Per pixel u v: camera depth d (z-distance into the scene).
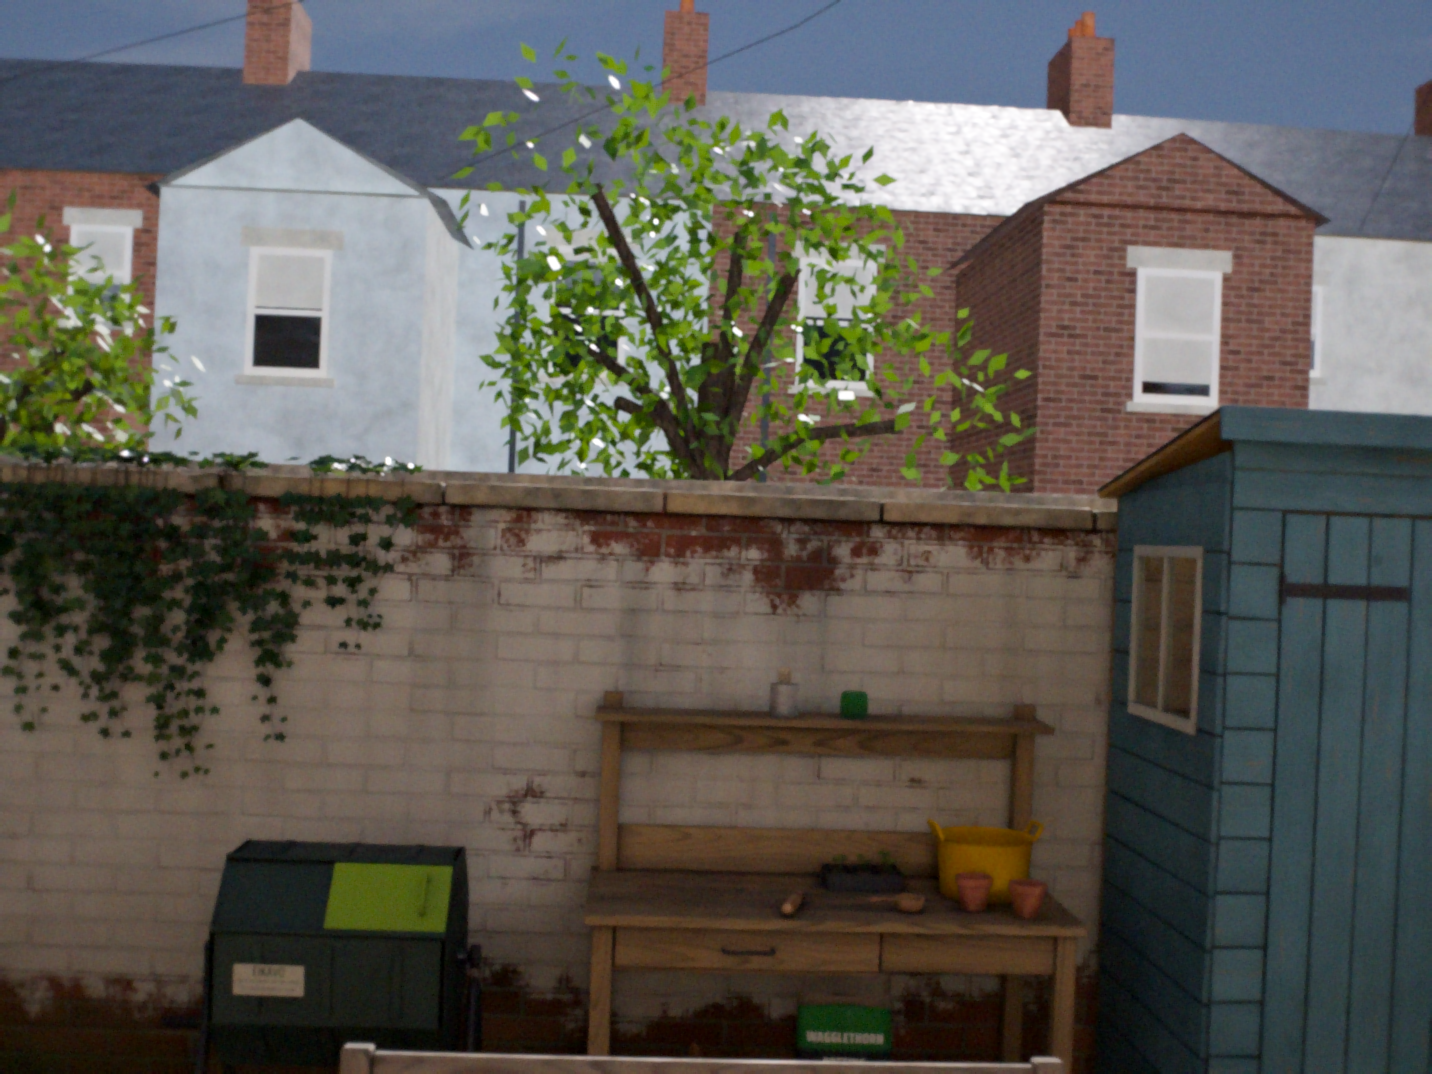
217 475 4.252
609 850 4.253
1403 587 3.596
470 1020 3.777
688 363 11.881
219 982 3.573
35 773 4.256
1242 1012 3.579
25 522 4.190
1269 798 3.582
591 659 4.341
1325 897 3.587
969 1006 4.403
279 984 3.573
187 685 4.277
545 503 4.299
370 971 3.593
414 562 4.314
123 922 4.269
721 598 4.362
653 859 4.287
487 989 4.326
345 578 4.266
